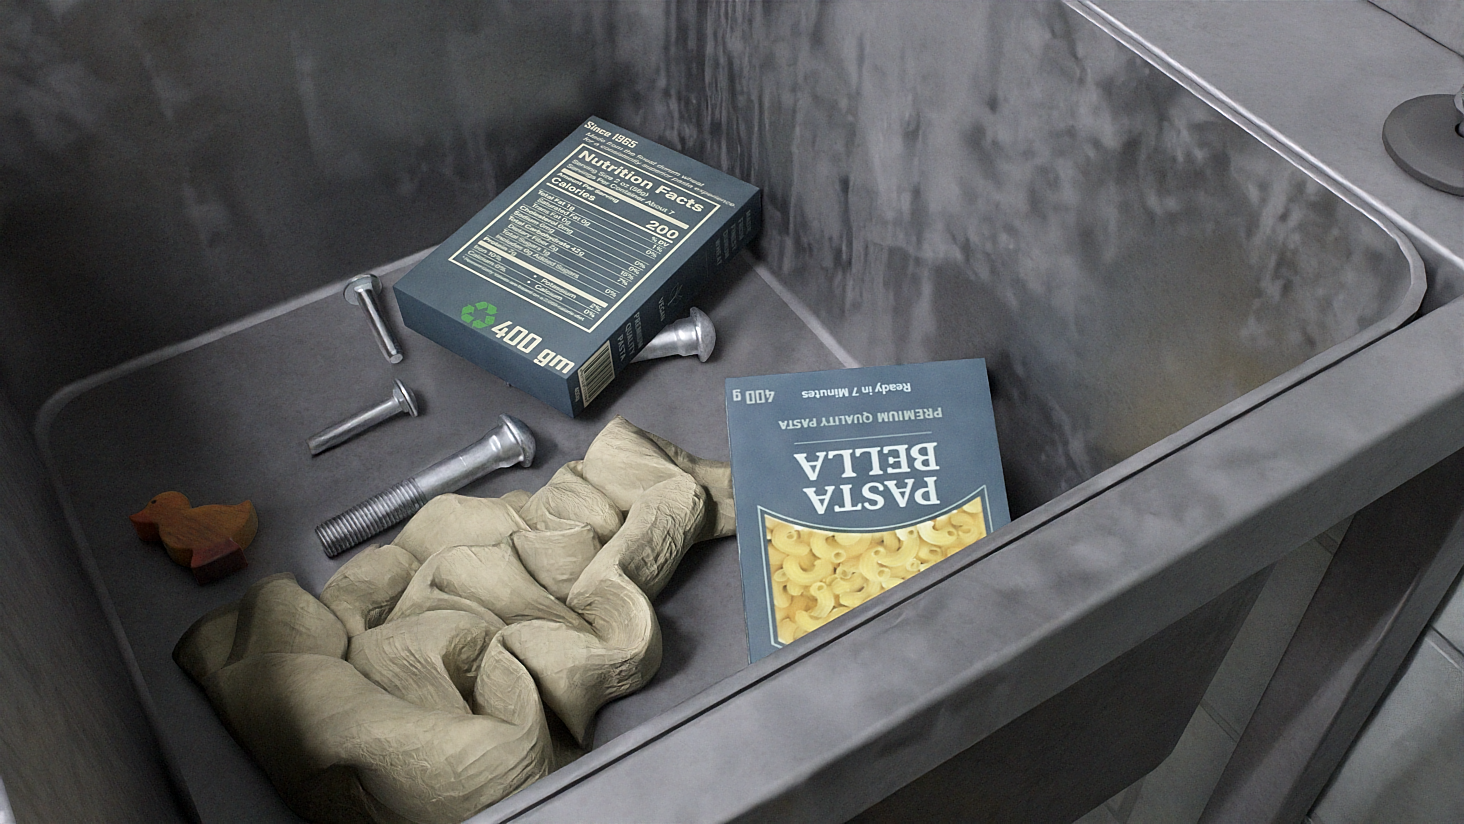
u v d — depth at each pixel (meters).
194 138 0.821
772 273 0.939
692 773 0.367
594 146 0.936
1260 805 0.823
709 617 0.766
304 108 0.847
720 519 0.782
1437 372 0.460
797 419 0.735
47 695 0.490
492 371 0.855
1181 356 0.627
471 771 0.626
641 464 0.775
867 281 0.838
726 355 0.895
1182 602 0.440
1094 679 0.553
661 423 0.858
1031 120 0.654
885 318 0.836
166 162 0.820
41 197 0.793
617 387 0.878
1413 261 0.496
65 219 0.809
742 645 0.754
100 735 0.560
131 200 0.823
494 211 0.899
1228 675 0.904
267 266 0.901
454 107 0.903
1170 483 0.430
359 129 0.876
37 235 0.805
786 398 0.739
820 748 0.372
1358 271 0.526
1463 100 0.516
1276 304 0.567
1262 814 0.825
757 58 0.850
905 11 0.705
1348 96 0.558
